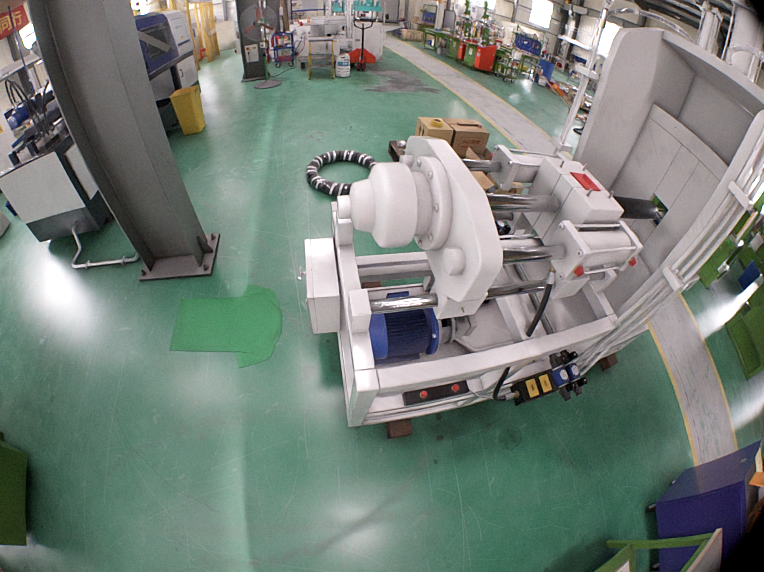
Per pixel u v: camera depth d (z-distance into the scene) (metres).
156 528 0.881
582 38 10.264
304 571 0.835
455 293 0.646
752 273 1.411
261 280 1.904
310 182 2.533
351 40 5.095
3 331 1.463
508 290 0.796
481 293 0.603
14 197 1.600
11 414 1.045
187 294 1.822
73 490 0.882
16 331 1.490
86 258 2.033
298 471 1.175
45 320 1.599
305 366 1.536
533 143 3.482
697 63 0.341
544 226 0.836
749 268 1.488
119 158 1.312
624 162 0.966
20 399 1.144
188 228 1.756
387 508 1.052
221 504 1.032
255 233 2.185
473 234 0.542
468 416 1.331
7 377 1.216
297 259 2.020
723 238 0.318
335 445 1.265
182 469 1.123
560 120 4.523
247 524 0.979
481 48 5.855
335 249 1.322
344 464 1.202
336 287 1.094
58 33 0.649
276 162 2.847
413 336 1.266
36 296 1.740
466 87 5.094
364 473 1.172
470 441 1.242
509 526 0.907
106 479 0.993
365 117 3.615
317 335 1.658
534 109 4.706
